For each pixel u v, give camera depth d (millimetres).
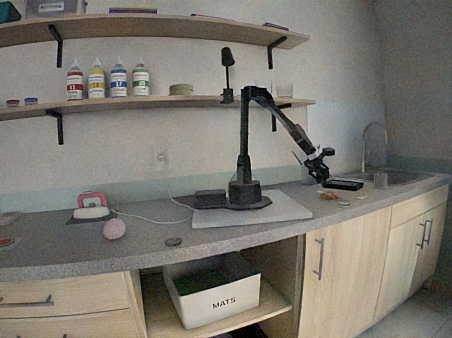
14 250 536
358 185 1091
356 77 1597
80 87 871
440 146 1350
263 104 934
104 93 920
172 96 944
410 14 1357
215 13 1173
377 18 1641
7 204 886
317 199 1000
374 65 1673
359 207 847
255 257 1158
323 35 1452
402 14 1420
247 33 1110
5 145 864
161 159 1111
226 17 1197
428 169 1456
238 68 1254
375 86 1690
